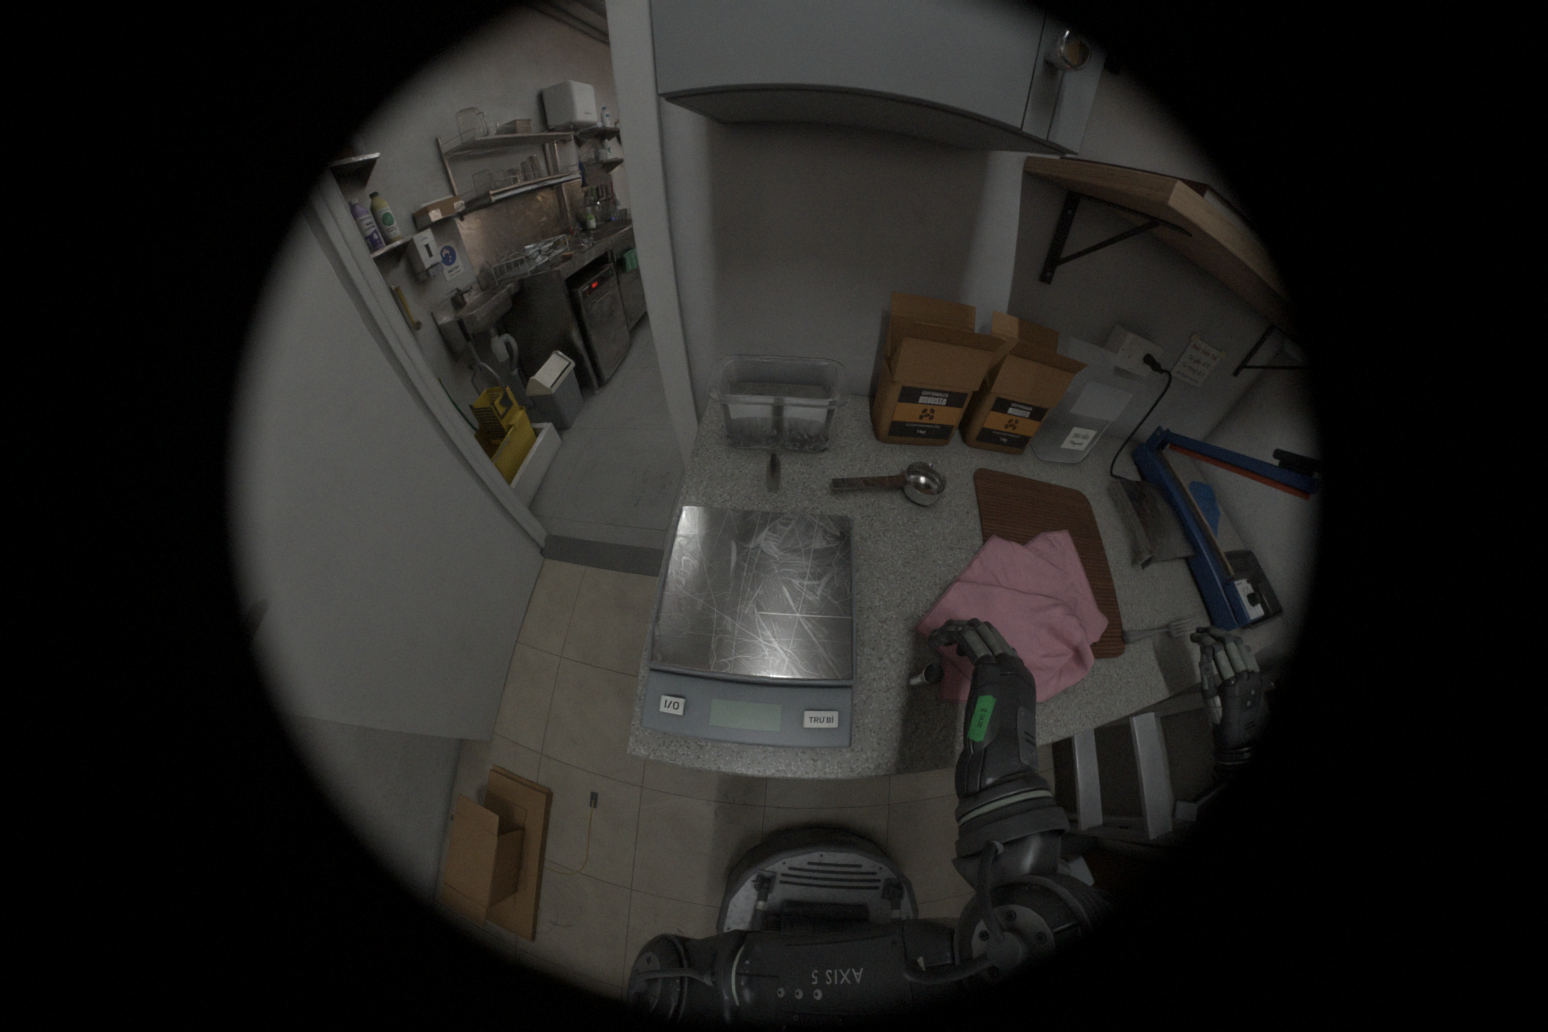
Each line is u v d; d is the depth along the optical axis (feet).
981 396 1.473
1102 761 2.029
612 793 2.539
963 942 0.184
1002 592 1.107
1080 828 1.539
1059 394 1.288
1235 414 1.266
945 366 1.292
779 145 0.931
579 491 5.077
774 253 1.329
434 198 2.683
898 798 2.571
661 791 2.632
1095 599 1.097
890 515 1.418
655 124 0.816
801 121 0.819
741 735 0.829
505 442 4.366
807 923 1.242
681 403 2.003
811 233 1.240
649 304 1.510
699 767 0.830
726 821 2.462
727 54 0.347
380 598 1.641
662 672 0.940
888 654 1.067
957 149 0.831
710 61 0.358
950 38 0.268
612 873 1.918
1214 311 0.888
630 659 3.574
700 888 1.927
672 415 2.095
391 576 1.788
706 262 1.372
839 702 0.891
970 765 0.459
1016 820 0.307
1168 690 0.765
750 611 1.017
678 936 0.423
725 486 1.505
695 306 1.557
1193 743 1.140
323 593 1.123
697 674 0.910
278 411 0.797
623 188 8.285
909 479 1.515
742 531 1.189
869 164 0.960
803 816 2.510
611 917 1.566
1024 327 1.295
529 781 2.403
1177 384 1.348
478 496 2.986
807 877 1.628
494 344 4.641
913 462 1.460
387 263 2.389
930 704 0.944
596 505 4.919
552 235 5.917
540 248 4.202
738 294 1.502
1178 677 0.785
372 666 1.427
